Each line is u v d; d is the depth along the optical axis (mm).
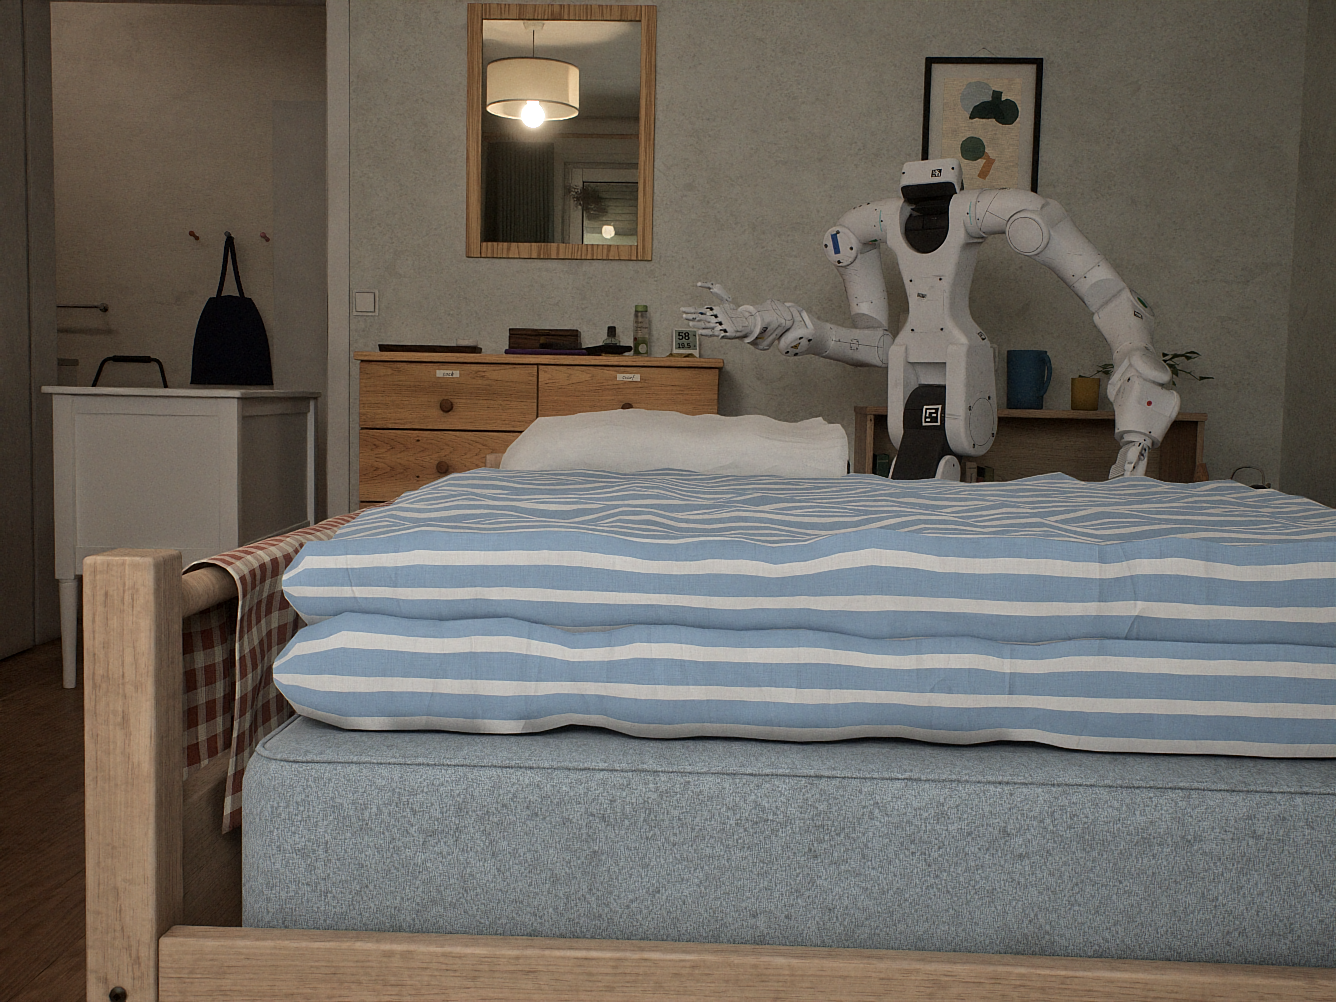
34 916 2041
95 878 929
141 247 5975
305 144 5479
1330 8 3698
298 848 959
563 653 972
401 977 931
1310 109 3802
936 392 2932
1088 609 959
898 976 917
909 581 963
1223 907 935
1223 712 955
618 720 976
